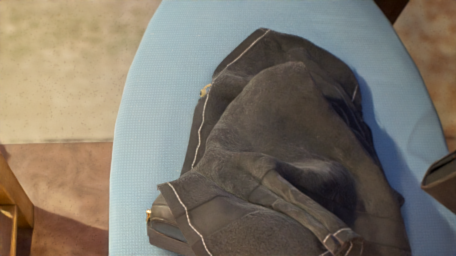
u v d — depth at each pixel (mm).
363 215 468
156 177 530
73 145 1468
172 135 541
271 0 582
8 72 1530
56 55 1542
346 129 469
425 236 510
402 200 488
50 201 1427
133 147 539
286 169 439
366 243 467
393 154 532
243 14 578
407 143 536
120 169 534
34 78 1523
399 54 563
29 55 1543
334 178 457
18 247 1396
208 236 410
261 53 555
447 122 1470
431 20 1559
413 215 515
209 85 551
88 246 1394
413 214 516
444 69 1514
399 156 532
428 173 338
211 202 412
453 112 1478
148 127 544
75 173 1447
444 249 506
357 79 555
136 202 524
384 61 561
